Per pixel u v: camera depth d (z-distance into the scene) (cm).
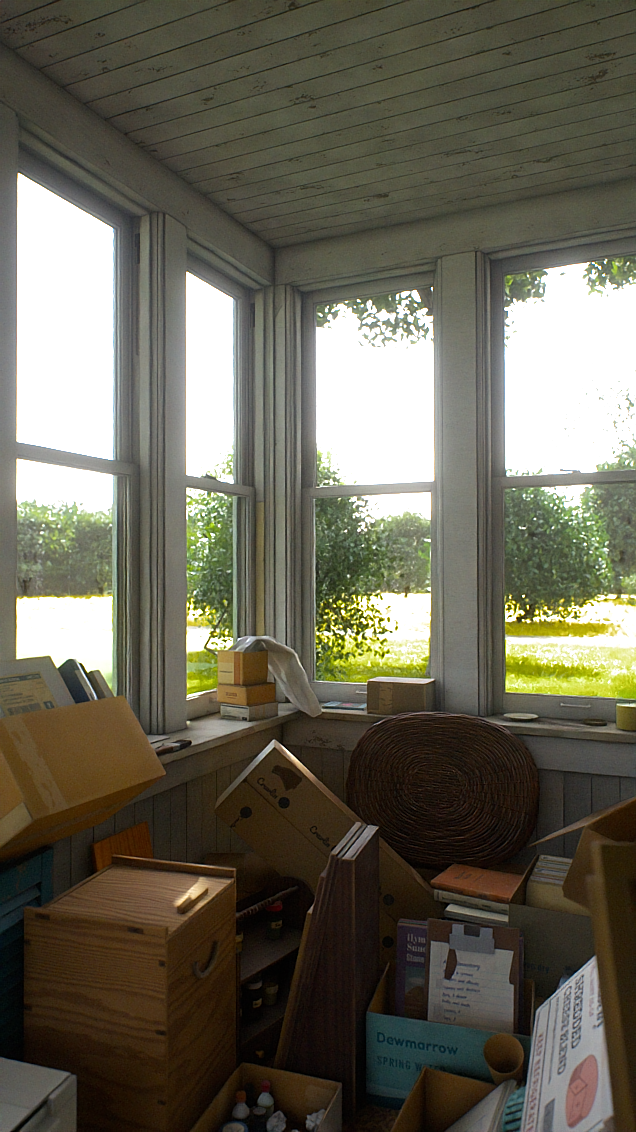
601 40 205.5
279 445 333.2
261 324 335.0
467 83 223.3
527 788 265.0
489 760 287.9
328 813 251.8
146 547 264.9
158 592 264.7
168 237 269.2
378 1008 203.0
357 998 186.9
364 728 308.3
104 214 258.8
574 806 277.3
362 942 191.8
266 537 334.1
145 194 258.3
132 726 193.3
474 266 299.7
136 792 190.9
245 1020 210.2
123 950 164.9
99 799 173.0
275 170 270.7
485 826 265.8
